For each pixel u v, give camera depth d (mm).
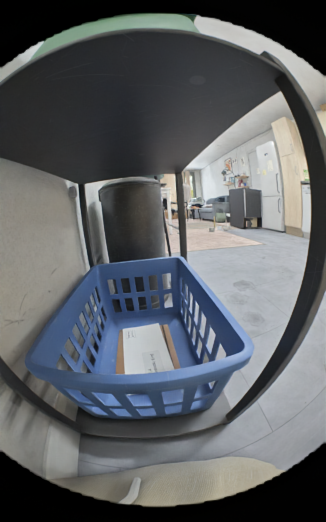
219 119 120
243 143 3111
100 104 84
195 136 174
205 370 112
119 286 461
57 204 302
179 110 109
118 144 186
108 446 121
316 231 60
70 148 159
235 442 107
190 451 112
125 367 295
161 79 60
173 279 471
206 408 181
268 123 1760
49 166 195
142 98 86
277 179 1924
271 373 93
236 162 3762
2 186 124
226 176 4561
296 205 1690
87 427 142
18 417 54
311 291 66
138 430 152
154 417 174
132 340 383
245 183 3497
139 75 54
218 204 4058
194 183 6951
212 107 98
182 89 74
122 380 108
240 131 2475
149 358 321
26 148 109
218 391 151
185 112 113
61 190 316
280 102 939
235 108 91
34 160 150
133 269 451
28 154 125
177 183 412
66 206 349
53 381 102
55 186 285
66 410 151
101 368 296
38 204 226
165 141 193
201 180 6779
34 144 110
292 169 1531
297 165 1394
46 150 138
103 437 142
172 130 157
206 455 95
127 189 465
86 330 373
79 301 293
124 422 168
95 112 95
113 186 465
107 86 61
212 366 115
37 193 219
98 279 440
